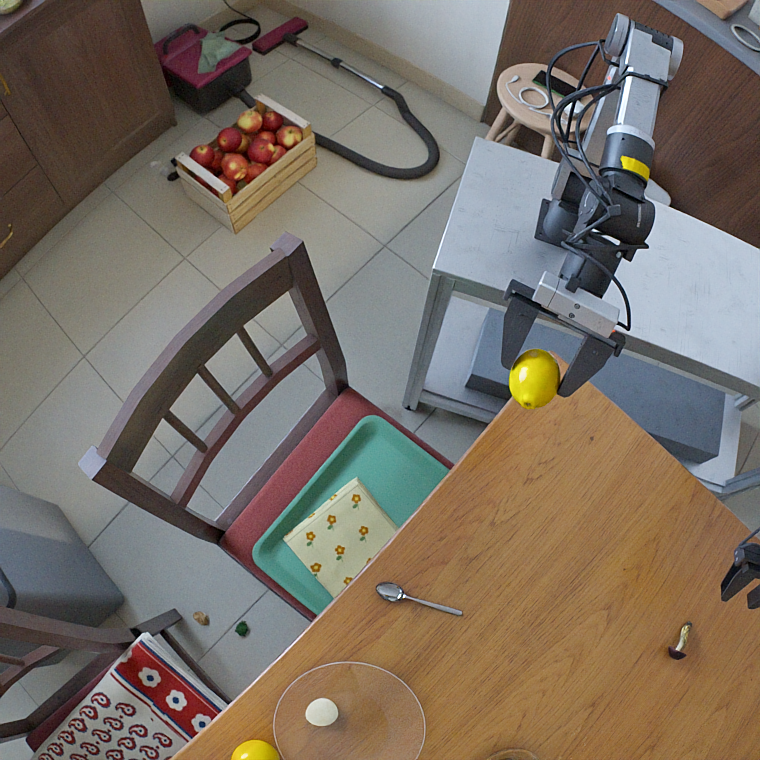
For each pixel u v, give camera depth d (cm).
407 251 183.3
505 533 81.9
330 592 104.5
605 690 73.4
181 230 185.1
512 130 188.0
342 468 113.4
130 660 95.8
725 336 90.9
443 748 70.8
